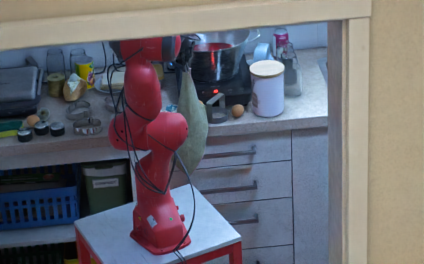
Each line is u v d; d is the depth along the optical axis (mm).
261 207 4215
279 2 1832
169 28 1832
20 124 4076
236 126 4042
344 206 2021
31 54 4490
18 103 4067
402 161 1992
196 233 3586
